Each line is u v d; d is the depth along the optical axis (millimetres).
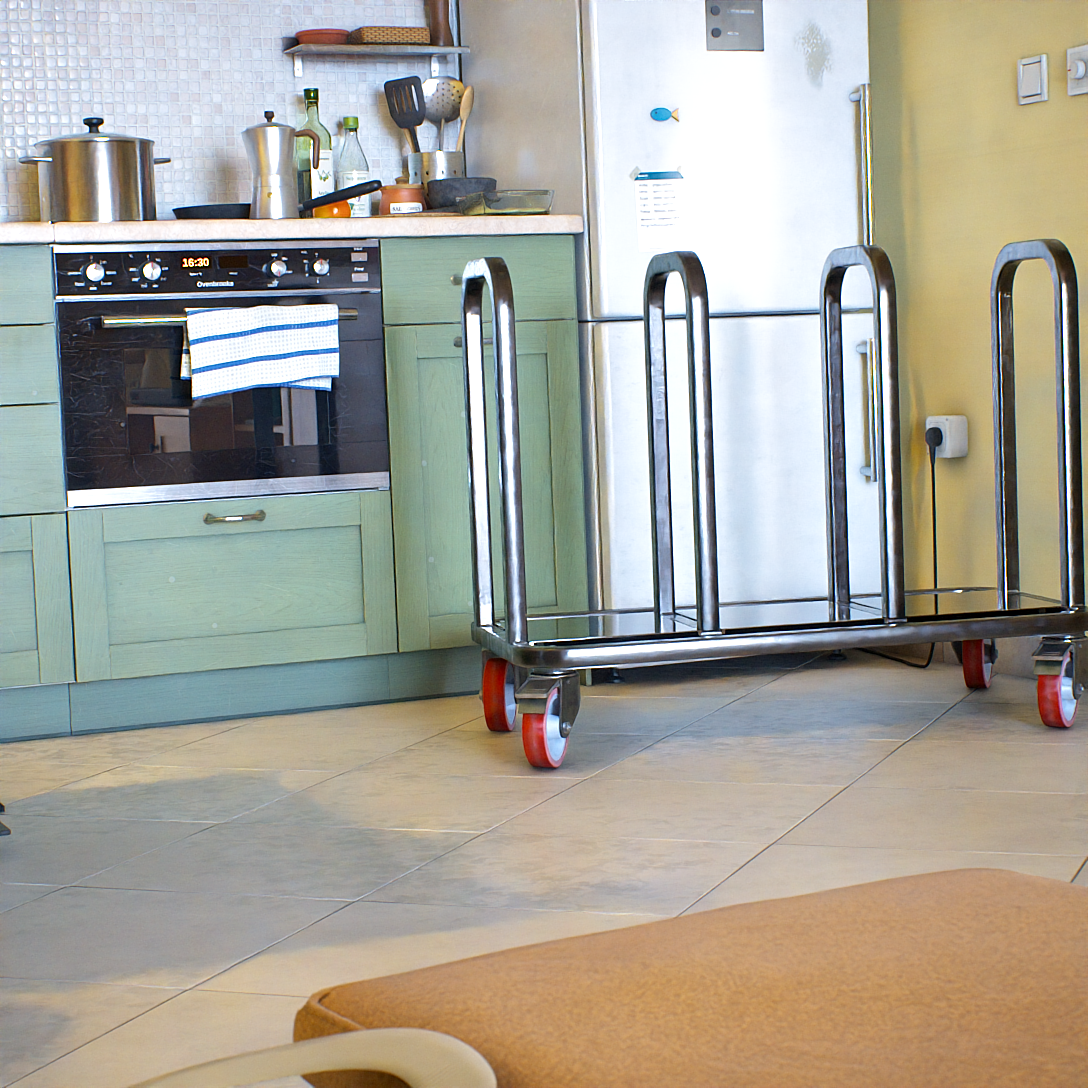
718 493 4593
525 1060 886
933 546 4642
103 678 4202
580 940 1051
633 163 4482
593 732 4048
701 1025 920
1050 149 4315
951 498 4682
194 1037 2316
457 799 3491
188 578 4262
